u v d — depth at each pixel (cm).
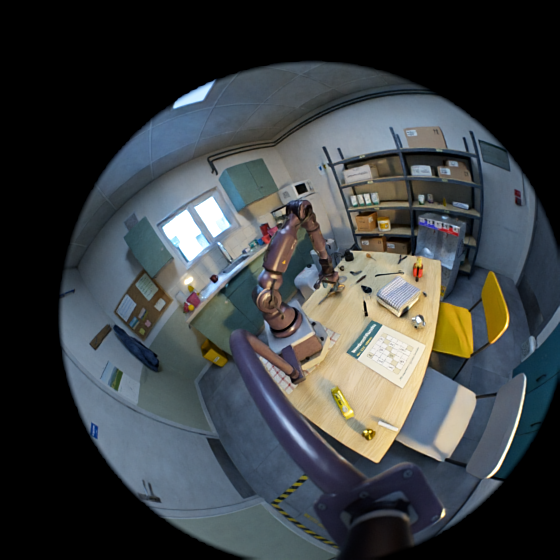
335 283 72.9
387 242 181.8
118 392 34.3
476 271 120.7
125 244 63.3
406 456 58.0
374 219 176.4
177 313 145.1
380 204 146.2
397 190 135.8
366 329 60.3
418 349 45.3
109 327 55.7
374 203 149.2
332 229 260.5
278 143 139.4
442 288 116.5
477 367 69.3
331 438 88.5
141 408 49.8
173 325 142.9
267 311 43.7
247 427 113.4
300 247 205.1
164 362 135.6
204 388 167.9
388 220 156.5
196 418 108.7
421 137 43.9
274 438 100.1
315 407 46.9
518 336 48.8
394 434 31.2
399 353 47.8
